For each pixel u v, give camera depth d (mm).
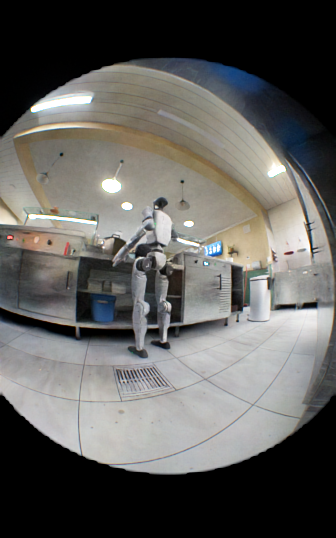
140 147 1450
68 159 1491
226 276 1590
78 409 164
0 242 440
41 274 704
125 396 323
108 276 1626
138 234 830
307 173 123
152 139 1325
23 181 1377
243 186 2363
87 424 112
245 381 383
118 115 893
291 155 145
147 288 1855
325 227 124
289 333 795
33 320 767
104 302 963
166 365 636
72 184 2250
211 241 5241
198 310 1270
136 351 750
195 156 1700
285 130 92
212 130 1187
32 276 656
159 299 1005
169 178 2453
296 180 222
